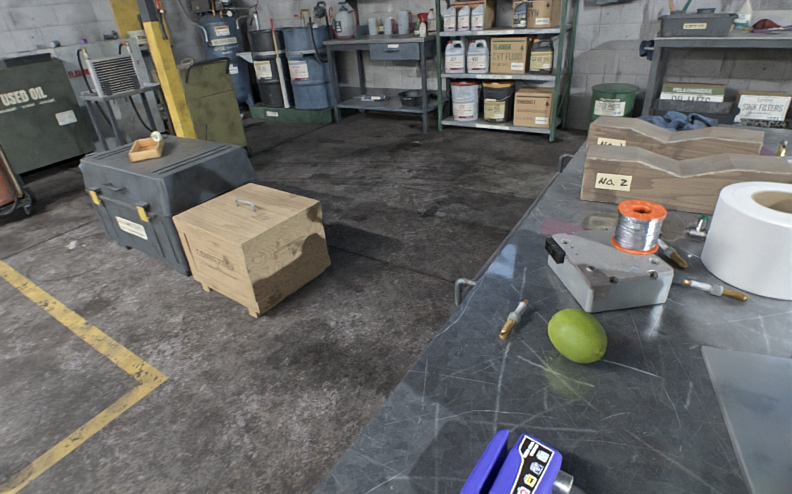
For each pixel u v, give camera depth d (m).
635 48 3.623
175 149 2.501
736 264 0.577
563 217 0.804
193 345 1.873
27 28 4.310
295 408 1.537
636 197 0.811
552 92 3.841
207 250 2.011
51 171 4.396
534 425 0.429
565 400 0.452
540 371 0.489
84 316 2.122
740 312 0.544
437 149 3.957
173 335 1.943
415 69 4.846
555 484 0.355
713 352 0.478
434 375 0.496
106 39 4.678
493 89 4.046
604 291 0.539
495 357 0.513
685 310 0.556
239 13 5.931
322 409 1.524
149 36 2.862
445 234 2.558
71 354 1.880
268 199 2.164
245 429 1.474
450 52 4.101
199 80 3.502
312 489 1.272
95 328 2.030
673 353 0.494
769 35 2.661
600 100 3.573
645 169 0.782
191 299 2.180
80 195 3.677
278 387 1.629
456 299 0.743
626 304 0.564
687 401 0.437
